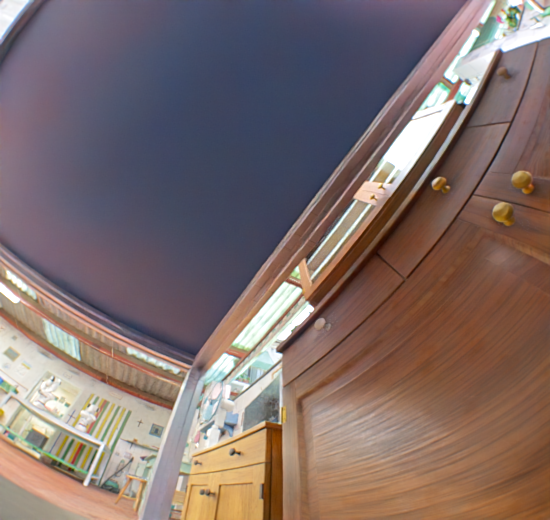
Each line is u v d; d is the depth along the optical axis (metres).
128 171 0.384
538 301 0.147
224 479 0.451
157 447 3.000
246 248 0.458
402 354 0.295
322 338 0.522
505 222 0.222
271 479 0.347
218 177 0.395
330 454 0.262
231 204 0.418
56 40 0.184
